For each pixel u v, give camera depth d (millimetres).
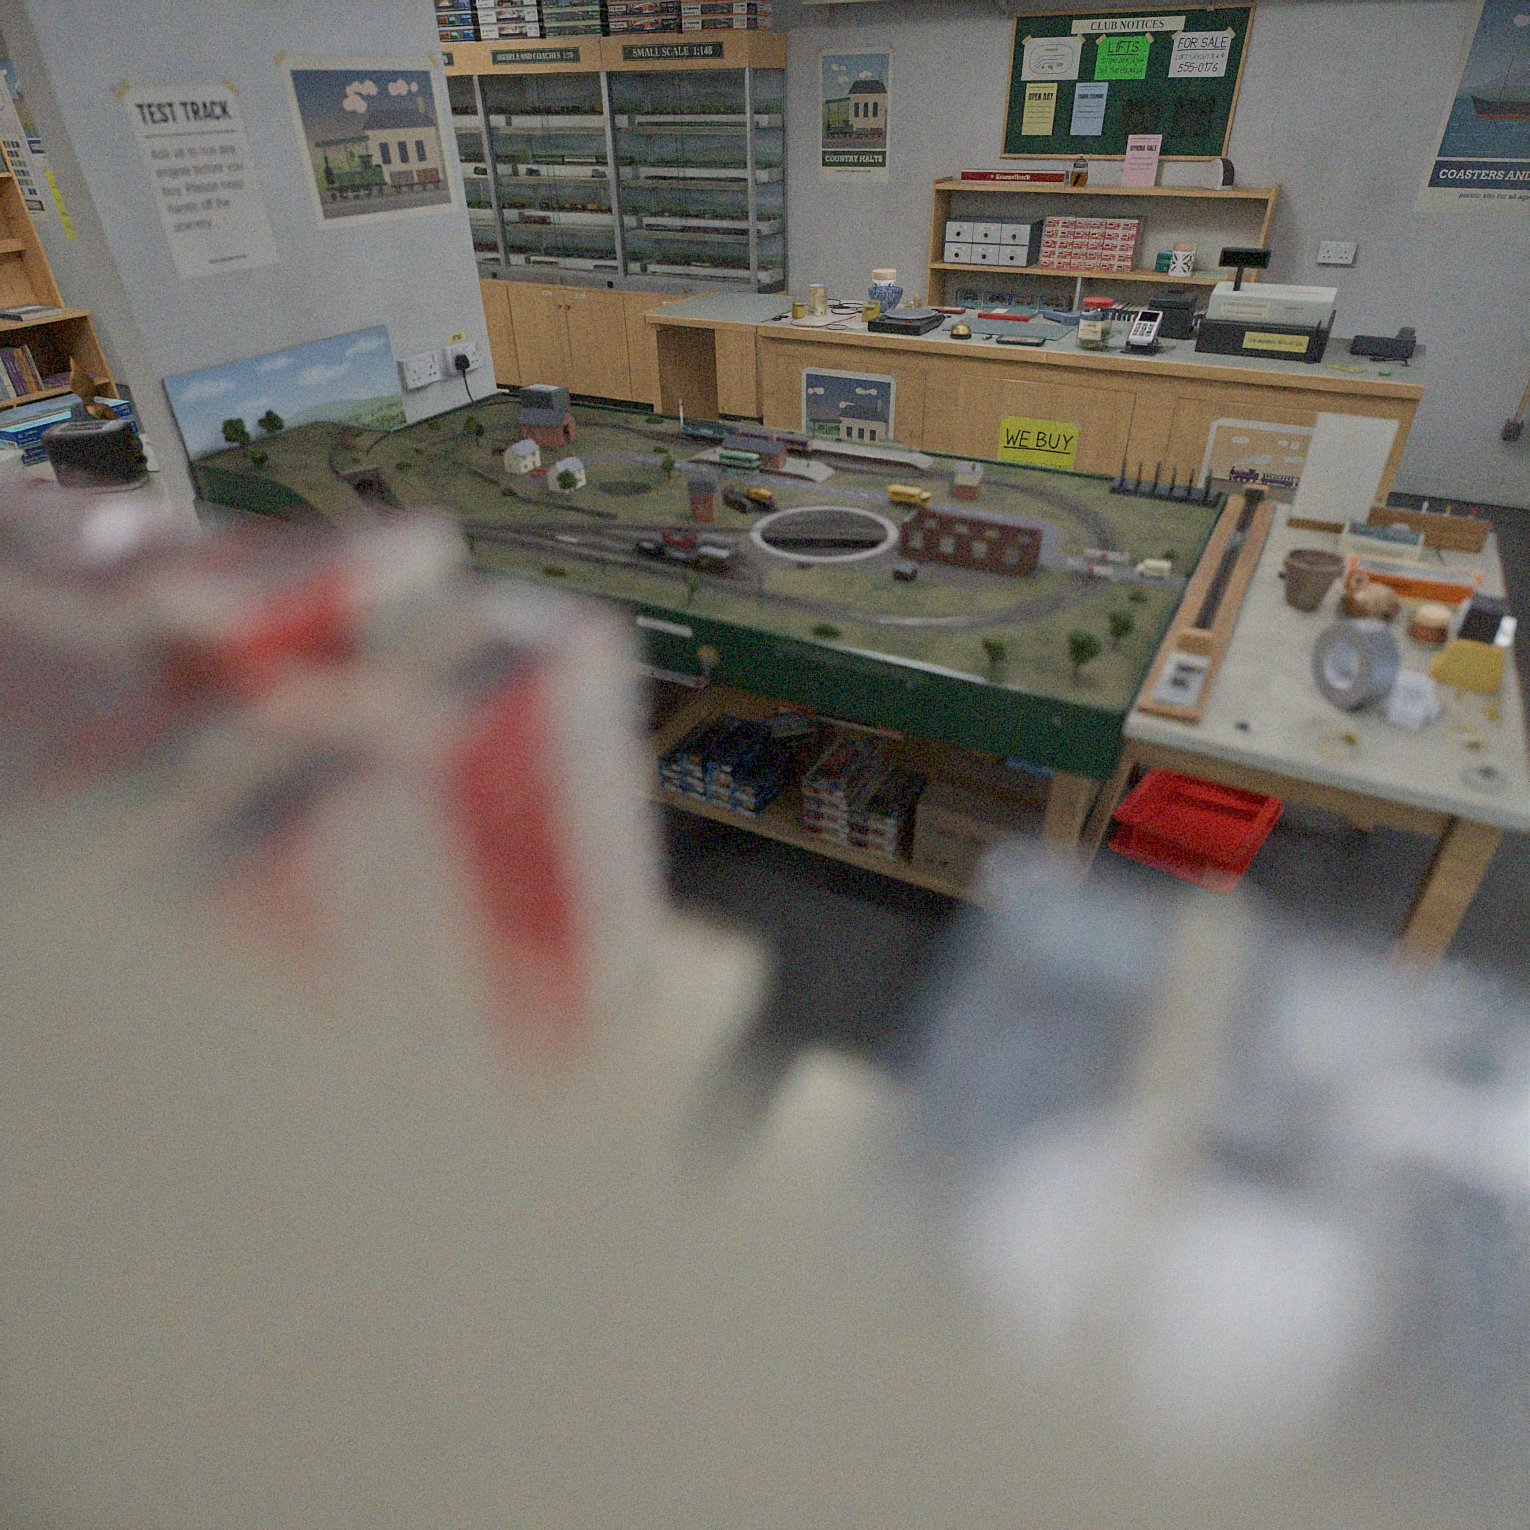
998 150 5079
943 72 5022
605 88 5444
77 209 2325
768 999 2306
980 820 2216
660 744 2838
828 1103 531
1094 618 2020
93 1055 106
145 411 2589
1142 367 3513
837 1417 76
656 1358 80
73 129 2219
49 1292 85
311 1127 98
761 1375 79
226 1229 90
